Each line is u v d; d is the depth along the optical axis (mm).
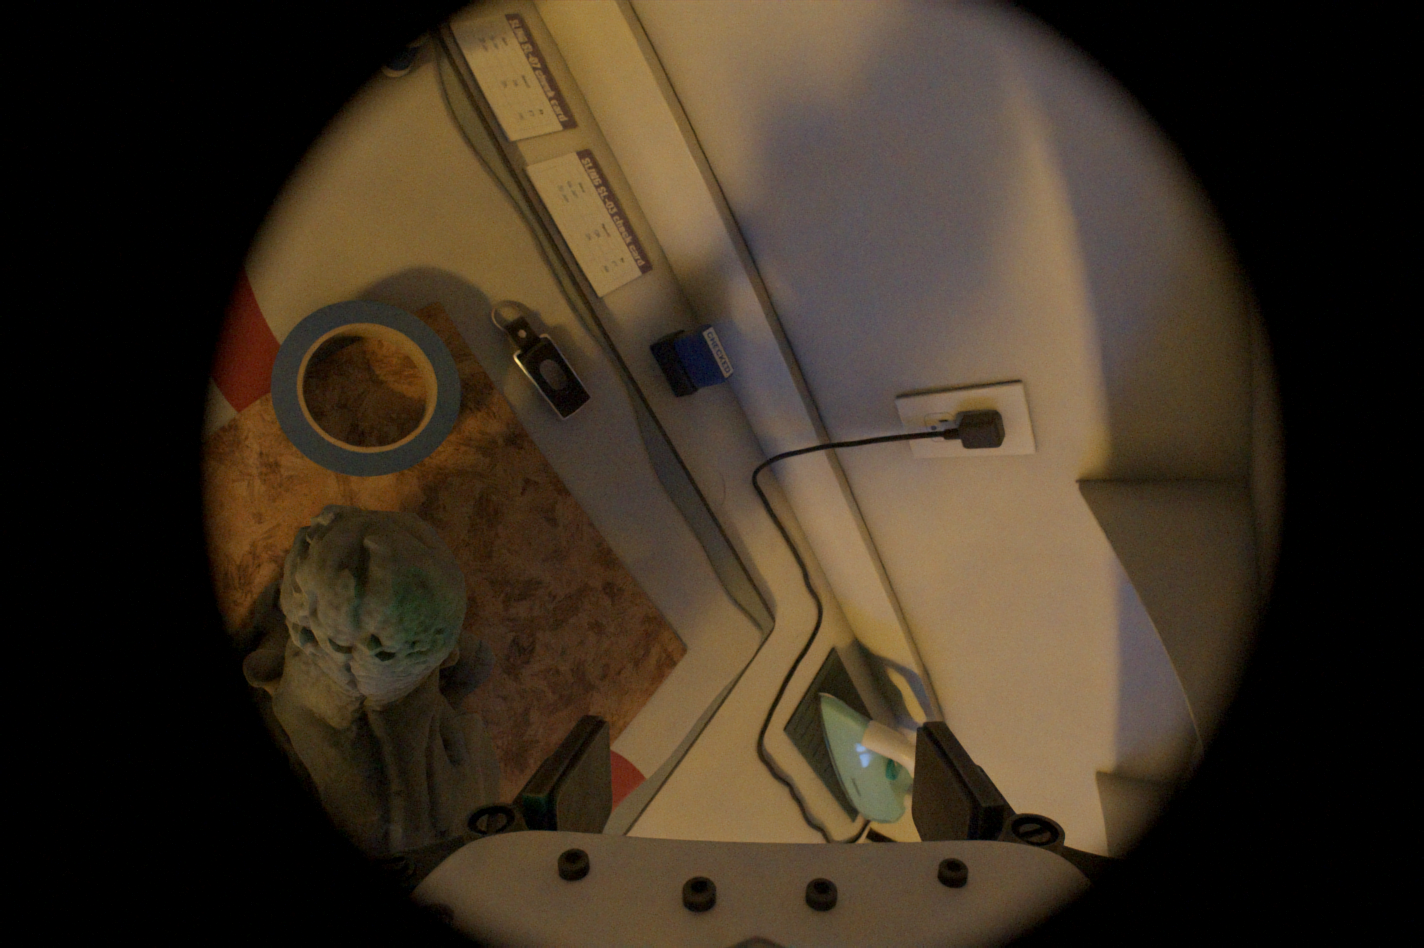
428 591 96
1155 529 312
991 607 547
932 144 306
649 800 444
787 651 613
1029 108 259
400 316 284
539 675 370
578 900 53
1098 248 284
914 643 685
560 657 384
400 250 304
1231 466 303
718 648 510
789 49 315
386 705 133
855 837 735
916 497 514
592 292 426
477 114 337
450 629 107
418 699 145
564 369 381
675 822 478
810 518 612
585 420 406
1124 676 483
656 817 462
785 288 450
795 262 427
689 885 55
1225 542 272
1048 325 334
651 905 53
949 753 108
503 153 354
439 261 323
